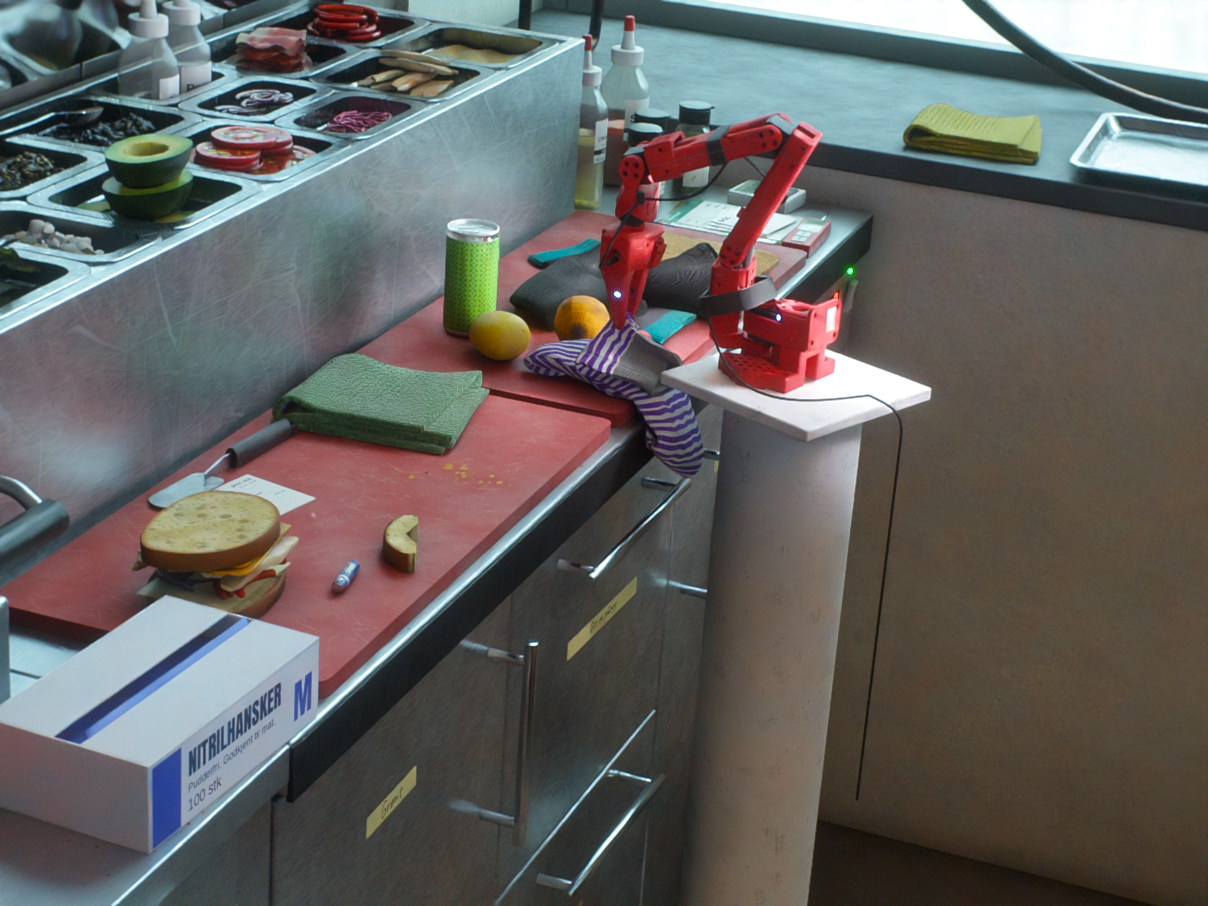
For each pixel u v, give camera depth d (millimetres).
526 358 2417
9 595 1902
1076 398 3084
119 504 2081
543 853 2382
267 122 2470
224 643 1743
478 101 2631
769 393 2330
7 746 1623
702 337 2558
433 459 2208
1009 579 3200
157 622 1766
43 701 1648
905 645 3287
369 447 2224
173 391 2130
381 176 2440
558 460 2225
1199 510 3074
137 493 2106
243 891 1751
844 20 3588
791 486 2338
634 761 2613
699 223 2959
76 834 1619
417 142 2505
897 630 3284
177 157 2188
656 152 2316
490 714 2162
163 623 1765
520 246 2830
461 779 2126
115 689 1670
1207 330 2994
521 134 2765
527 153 2793
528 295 2559
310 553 2008
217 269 2161
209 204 2278
